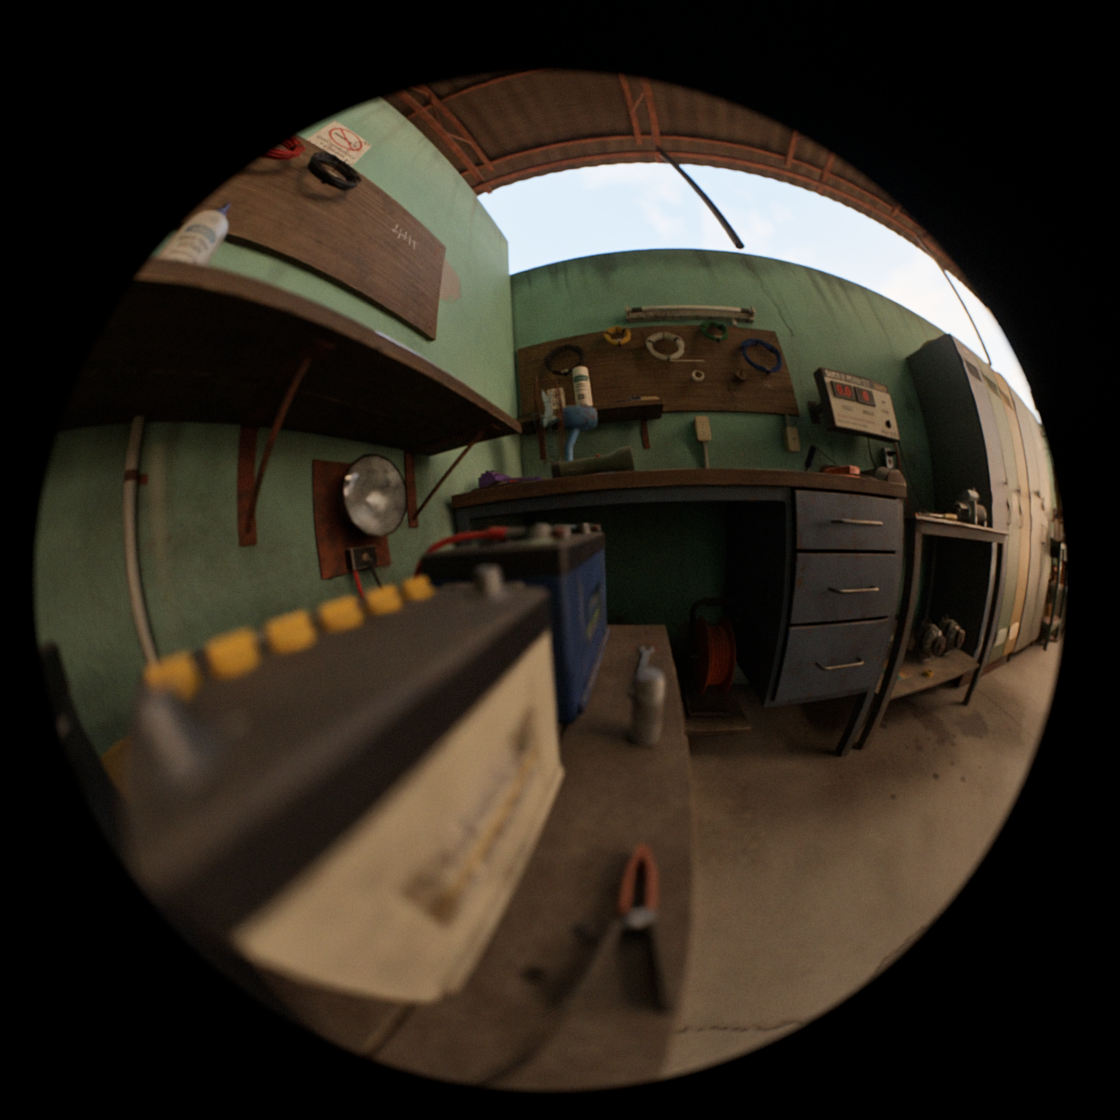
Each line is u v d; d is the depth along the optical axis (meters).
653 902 0.086
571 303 1.002
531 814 0.164
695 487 0.565
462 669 0.102
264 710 0.053
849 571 0.456
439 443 0.563
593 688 0.370
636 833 0.151
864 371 0.595
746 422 0.922
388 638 0.118
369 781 0.055
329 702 0.064
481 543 0.309
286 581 0.334
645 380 0.999
